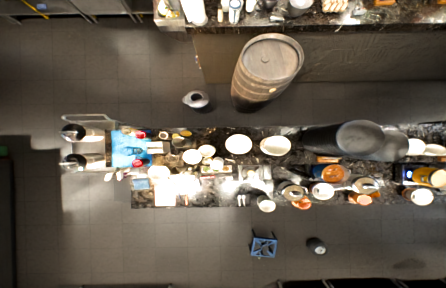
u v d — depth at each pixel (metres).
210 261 1.867
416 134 0.867
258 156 0.867
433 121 1.867
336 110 1.867
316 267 1.867
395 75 1.656
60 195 1.867
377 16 0.917
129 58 1.867
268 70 0.966
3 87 1.867
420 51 1.226
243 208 1.867
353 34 1.022
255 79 0.943
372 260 1.867
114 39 1.867
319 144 0.695
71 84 1.867
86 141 0.967
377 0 0.900
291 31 0.966
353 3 0.917
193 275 1.867
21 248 1.867
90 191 1.867
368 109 1.867
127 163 0.863
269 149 0.766
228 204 1.087
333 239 1.867
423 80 1.867
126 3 1.604
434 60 1.365
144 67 1.867
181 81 1.867
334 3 0.859
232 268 1.867
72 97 1.867
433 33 1.026
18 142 1.867
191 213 1.867
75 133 0.882
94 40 1.867
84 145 1.057
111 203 1.867
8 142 1.867
